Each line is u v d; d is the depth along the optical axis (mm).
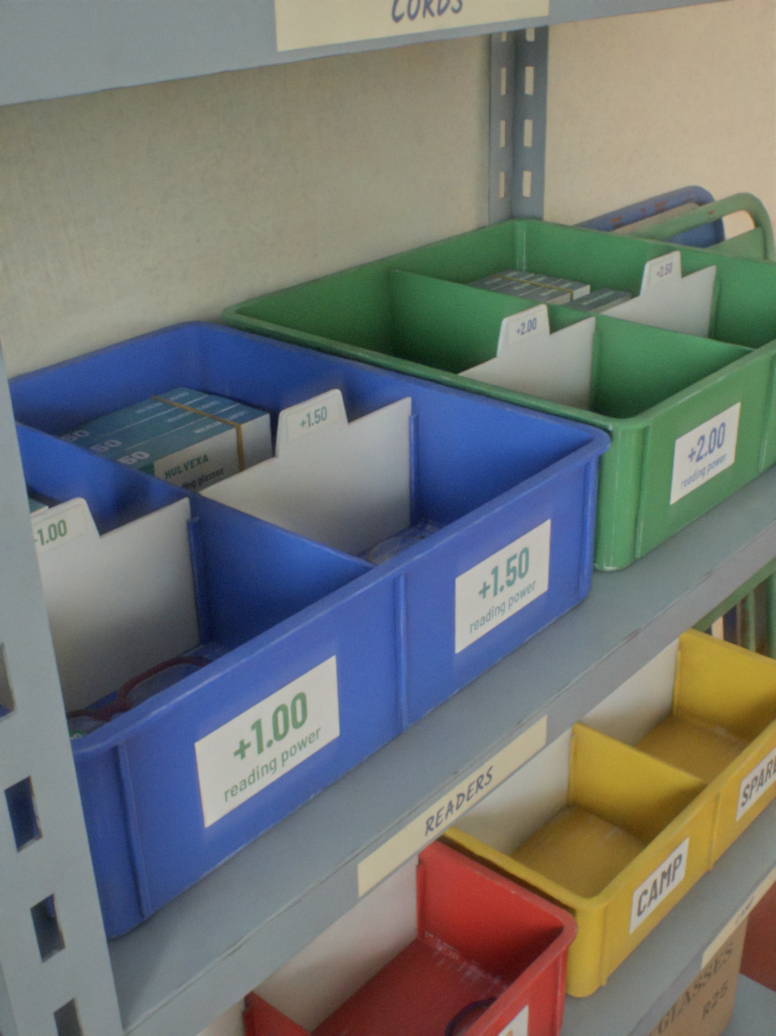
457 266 1129
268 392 884
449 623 629
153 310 957
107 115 874
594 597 747
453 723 637
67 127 852
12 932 402
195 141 940
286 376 865
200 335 911
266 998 858
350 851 553
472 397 762
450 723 637
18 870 396
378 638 585
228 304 1015
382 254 1142
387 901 948
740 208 1475
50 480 760
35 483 774
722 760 1195
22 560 362
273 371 872
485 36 1163
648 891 966
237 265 1010
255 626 670
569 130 1312
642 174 1452
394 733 619
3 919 397
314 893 538
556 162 1311
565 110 1296
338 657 564
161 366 901
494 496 775
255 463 869
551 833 1108
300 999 893
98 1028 448
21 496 356
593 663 684
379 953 962
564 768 1116
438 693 641
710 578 775
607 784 1103
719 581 788
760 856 1080
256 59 380
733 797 1054
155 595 665
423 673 624
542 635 711
